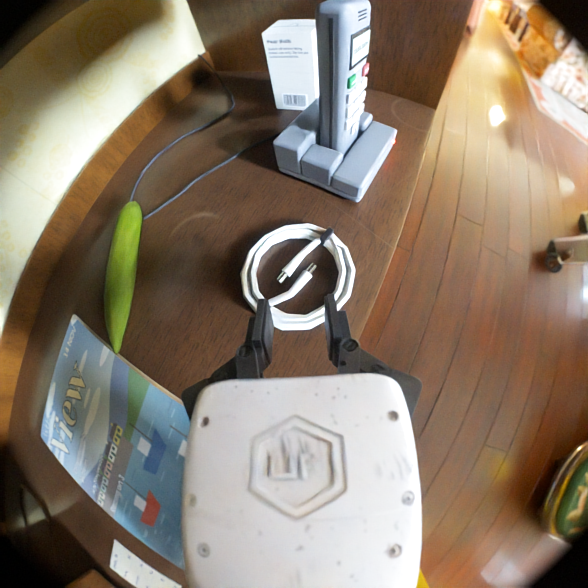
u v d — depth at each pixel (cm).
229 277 23.1
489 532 39.7
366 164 21.2
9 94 11.4
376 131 22.4
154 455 18.6
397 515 5.8
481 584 31.3
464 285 63.9
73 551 14.8
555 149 74.2
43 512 16.3
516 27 119.6
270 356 16.2
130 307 23.3
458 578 35.1
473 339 59.4
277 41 19.0
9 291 22.6
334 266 22.2
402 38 19.3
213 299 22.7
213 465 7.8
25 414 21.6
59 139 21.8
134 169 30.0
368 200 23.6
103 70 21.2
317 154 21.1
